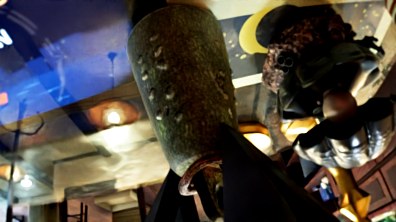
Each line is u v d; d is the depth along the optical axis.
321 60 0.137
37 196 0.331
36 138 0.234
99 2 0.170
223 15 0.158
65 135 0.232
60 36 0.183
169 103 0.115
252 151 0.095
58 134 0.233
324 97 0.168
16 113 0.240
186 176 0.103
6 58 0.180
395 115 0.124
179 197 0.119
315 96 0.167
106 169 0.297
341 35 0.155
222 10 0.154
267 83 0.194
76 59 0.207
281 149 2.079
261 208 0.057
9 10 0.149
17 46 0.175
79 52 0.201
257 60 0.198
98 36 0.194
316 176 1.509
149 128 0.245
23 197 0.327
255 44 0.184
